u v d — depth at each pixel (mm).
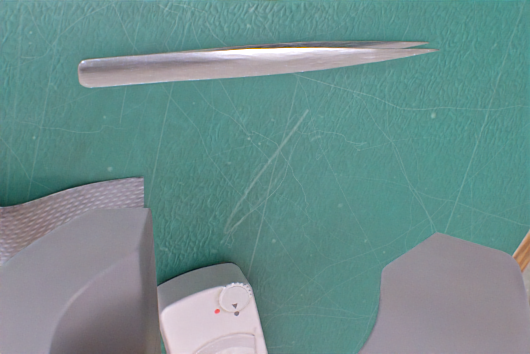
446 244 204
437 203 410
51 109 353
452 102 395
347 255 407
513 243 428
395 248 412
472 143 405
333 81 378
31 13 339
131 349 201
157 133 367
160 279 388
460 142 403
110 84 352
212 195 381
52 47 345
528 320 178
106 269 187
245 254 394
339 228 402
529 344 169
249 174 382
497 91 399
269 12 362
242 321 380
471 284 187
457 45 387
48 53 346
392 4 374
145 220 211
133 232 205
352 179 395
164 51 357
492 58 393
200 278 379
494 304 180
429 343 165
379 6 373
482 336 168
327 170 391
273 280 402
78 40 347
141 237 203
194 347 378
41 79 348
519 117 406
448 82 392
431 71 388
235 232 390
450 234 417
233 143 376
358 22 373
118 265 190
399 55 369
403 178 402
